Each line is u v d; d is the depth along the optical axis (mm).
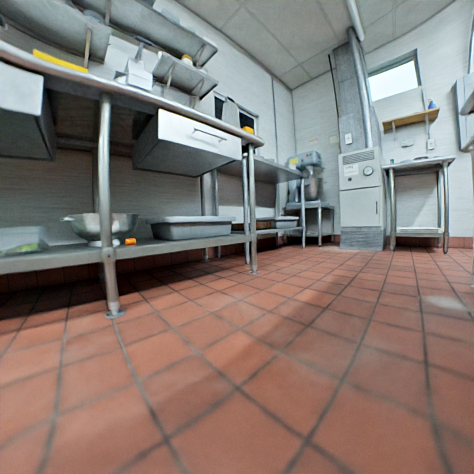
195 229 1020
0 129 476
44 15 732
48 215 944
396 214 1994
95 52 984
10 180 798
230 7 1488
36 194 894
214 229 1119
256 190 2259
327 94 2448
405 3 1348
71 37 849
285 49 2037
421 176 1751
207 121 855
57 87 498
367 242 1817
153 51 1306
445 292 633
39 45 816
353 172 1858
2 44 356
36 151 680
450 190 1547
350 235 1968
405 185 1890
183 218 929
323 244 2479
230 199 1963
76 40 872
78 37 857
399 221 1974
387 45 1749
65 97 588
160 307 723
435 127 1571
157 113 736
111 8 956
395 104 1833
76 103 638
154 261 1414
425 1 1338
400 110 1805
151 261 1397
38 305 678
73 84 504
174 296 841
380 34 1645
